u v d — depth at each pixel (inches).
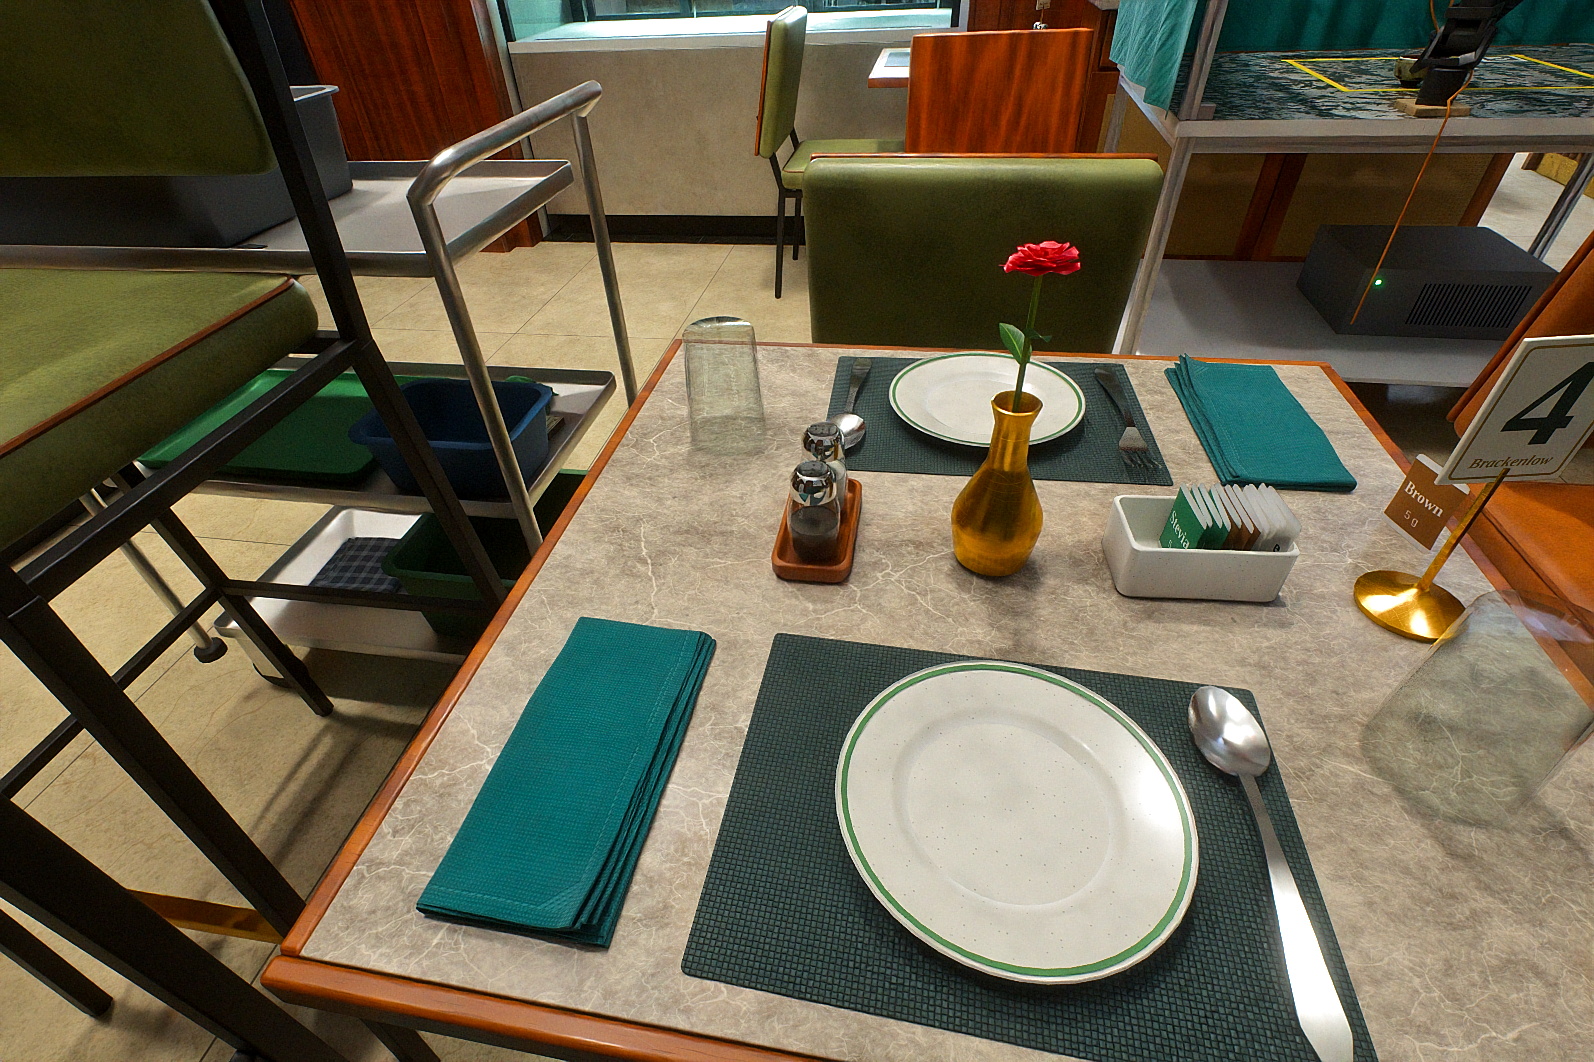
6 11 24.20
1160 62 61.08
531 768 16.73
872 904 14.36
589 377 52.18
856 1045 12.64
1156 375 29.77
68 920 20.58
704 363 32.39
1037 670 17.68
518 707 18.48
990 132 75.78
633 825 15.60
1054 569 21.40
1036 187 35.49
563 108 36.45
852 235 39.01
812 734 17.40
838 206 38.10
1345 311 74.63
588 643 19.60
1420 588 19.07
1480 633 18.88
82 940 21.44
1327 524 22.37
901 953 13.66
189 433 49.12
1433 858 14.60
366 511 64.66
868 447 26.61
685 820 15.95
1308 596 20.14
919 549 22.34
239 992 26.32
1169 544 20.72
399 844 15.82
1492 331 72.99
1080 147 96.69
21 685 59.37
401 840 15.89
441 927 14.46
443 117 121.77
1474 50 53.19
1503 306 71.44
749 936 14.01
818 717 17.76
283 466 45.49
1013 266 16.23
